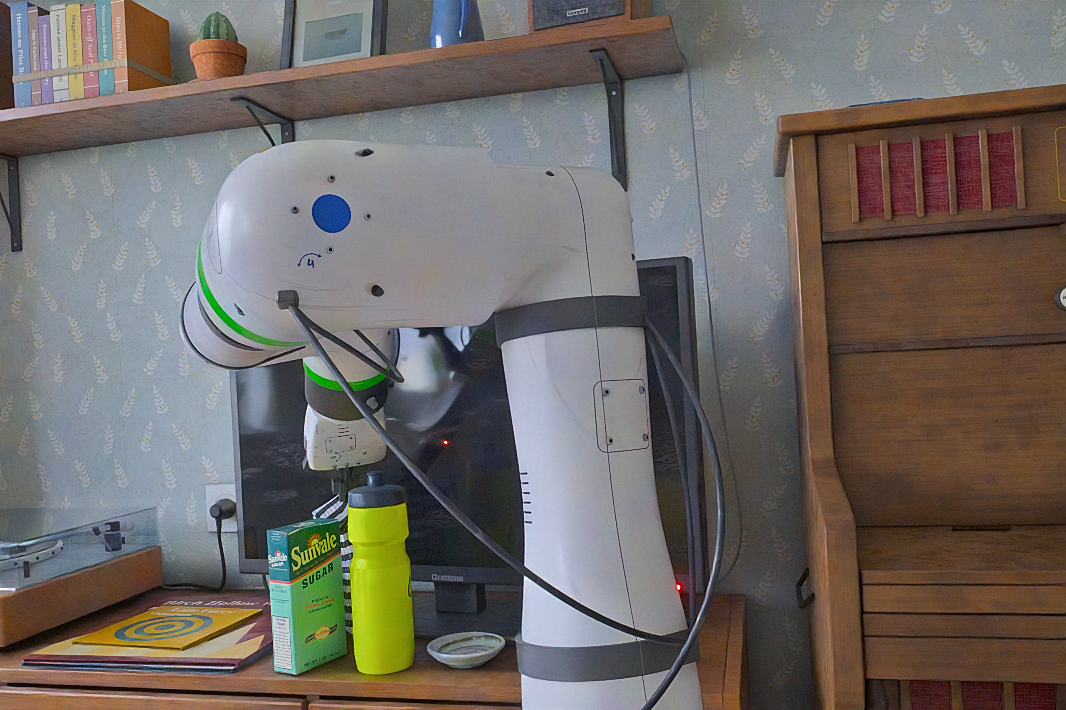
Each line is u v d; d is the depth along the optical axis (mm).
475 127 1506
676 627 613
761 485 1400
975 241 1077
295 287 552
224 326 683
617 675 582
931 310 1089
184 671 1157
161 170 1647
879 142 1092
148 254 1654
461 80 1407
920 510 1092
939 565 882
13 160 1718
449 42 1366
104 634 1284
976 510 1078
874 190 1093
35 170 1712
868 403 1106
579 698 586
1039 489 1061
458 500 1292
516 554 1261
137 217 1659
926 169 1079
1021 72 1312
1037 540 966
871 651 879
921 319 1091
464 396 1287
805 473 1204
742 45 1404
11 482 1727
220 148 1619
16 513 1724
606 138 1455
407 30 1534
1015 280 1067
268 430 1412
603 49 1294
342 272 555
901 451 1097
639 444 629
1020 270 1065
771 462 1396
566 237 622
